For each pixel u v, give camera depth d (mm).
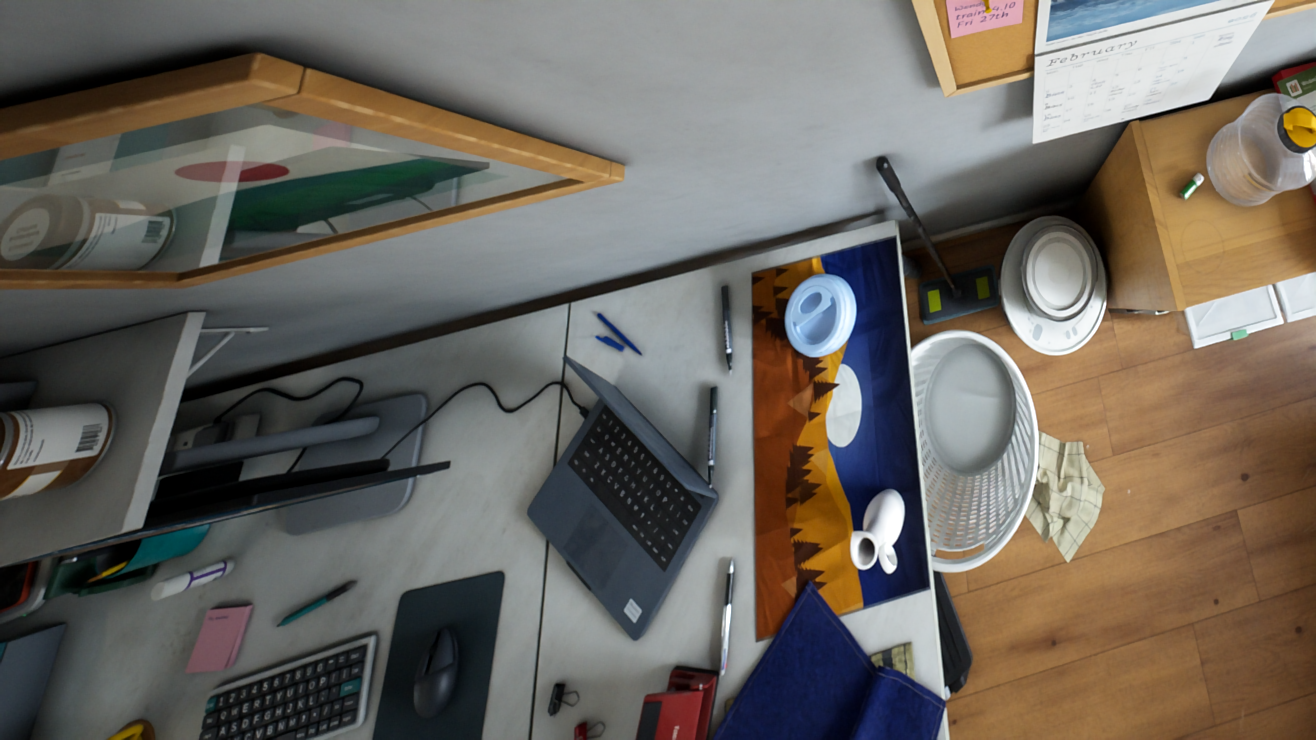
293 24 369
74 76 363
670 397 1206
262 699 1034
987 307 1917
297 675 1044
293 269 760
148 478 743
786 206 1100
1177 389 1832
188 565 1118
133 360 783
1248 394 1824
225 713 1028
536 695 1042
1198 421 1800
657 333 1249
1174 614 1635
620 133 632
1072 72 738
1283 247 988
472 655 1061
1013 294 1519
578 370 1028
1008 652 1612
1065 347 1473
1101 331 1894
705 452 1170
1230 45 786
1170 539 1696
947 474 1694
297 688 1038
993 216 1884
